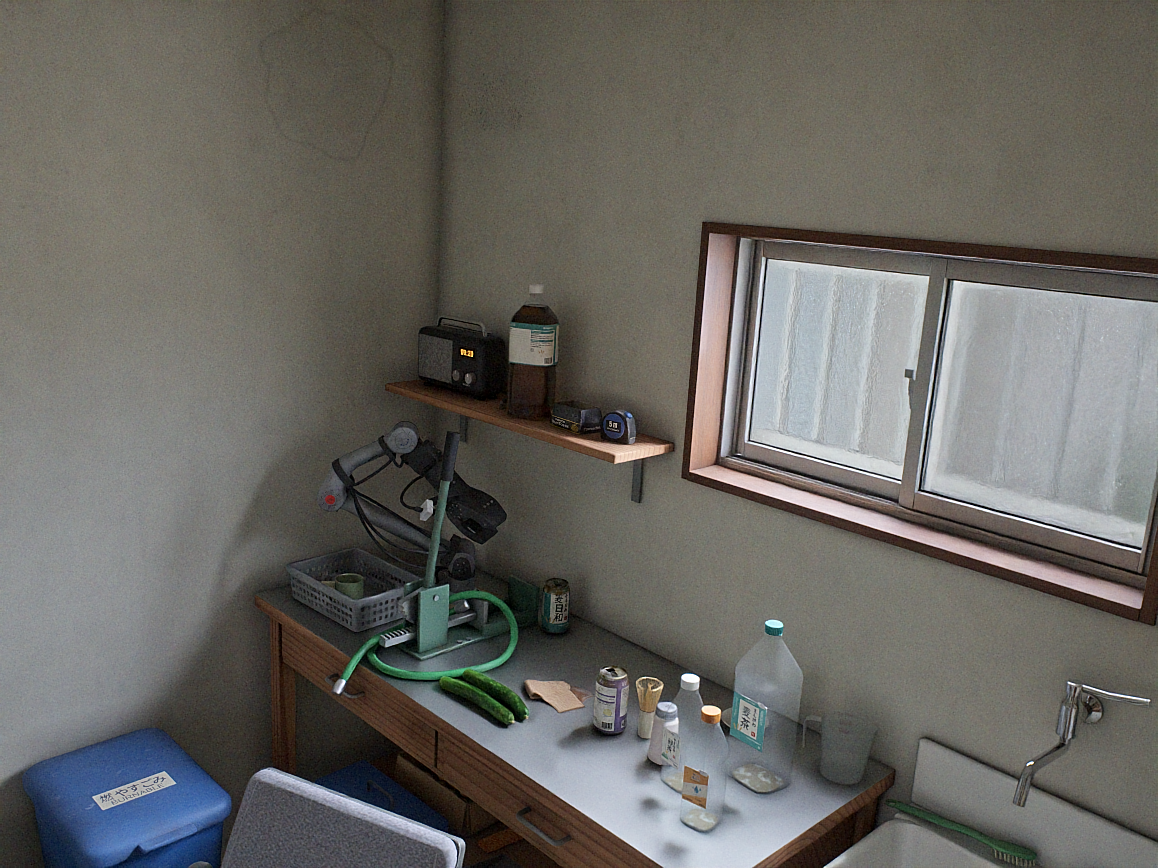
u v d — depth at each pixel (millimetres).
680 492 2241
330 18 2402
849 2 1807
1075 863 1694
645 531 2334
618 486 2378
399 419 2779
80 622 2297
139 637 2400
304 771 2810
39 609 2229
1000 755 1785
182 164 2238
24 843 2317
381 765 2885
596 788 1819
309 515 2647
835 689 2015
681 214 2140
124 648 2380
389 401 2744
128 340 2238
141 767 2244
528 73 2417
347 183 2522
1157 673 1583
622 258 2276
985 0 1639
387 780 2642
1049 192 1605
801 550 2030
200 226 2294
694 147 2093
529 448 2591
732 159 2029
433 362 2618
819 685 2041
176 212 2251
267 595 2555
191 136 2239
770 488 2105
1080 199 1574
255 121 2330
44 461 2171
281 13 2319
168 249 2256
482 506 2423
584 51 2279
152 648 2428
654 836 1695
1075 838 1688
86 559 2276
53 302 2118
